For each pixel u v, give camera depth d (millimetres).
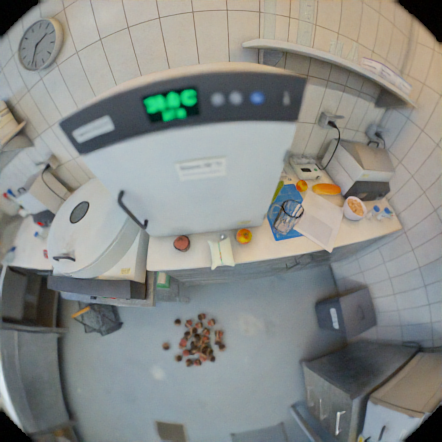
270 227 602
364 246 804
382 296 667
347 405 257
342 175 637
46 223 635
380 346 526
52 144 516
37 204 552
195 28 270
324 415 353
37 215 606
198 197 405
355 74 351
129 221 552
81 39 171
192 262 547
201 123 230
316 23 200
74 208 553
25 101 241
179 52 348
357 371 428
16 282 639
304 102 542
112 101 165
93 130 196
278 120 241
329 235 562
